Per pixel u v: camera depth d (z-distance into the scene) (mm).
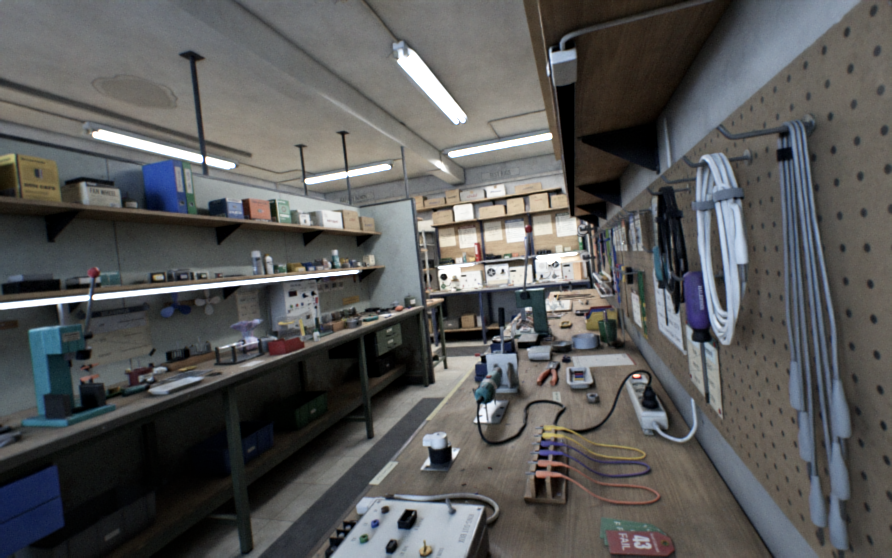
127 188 2048
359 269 3709
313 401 2778
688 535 547
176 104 3174
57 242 1748
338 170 5636
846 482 300
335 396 3267
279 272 2824
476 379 1350
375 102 3539
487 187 6042
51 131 3417
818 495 337
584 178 1493
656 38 521
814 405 353
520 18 2523
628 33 502
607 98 714
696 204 473
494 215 6059
